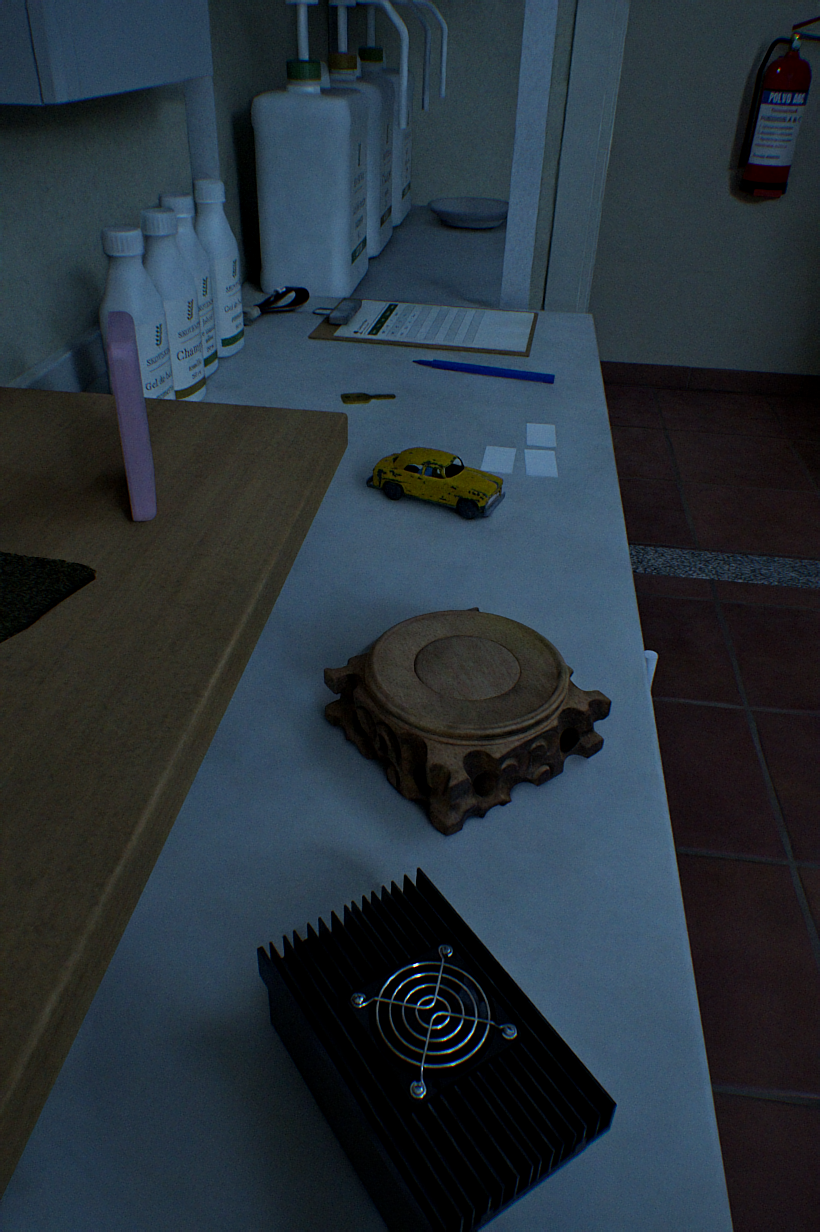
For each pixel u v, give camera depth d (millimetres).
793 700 1937
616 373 3531
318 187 1185
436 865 388
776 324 3366
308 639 524
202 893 373
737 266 3275
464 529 640
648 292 3362
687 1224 276
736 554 2456
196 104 1062
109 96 876
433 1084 276
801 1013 1327
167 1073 310
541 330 1046
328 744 450
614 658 517
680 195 3174
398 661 436
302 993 296
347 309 1045
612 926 365
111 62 712
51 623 405
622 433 3145
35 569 430
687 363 3484
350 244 1243
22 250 750
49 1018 251
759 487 2819
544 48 988
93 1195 278
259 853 391
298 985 312
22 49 621
